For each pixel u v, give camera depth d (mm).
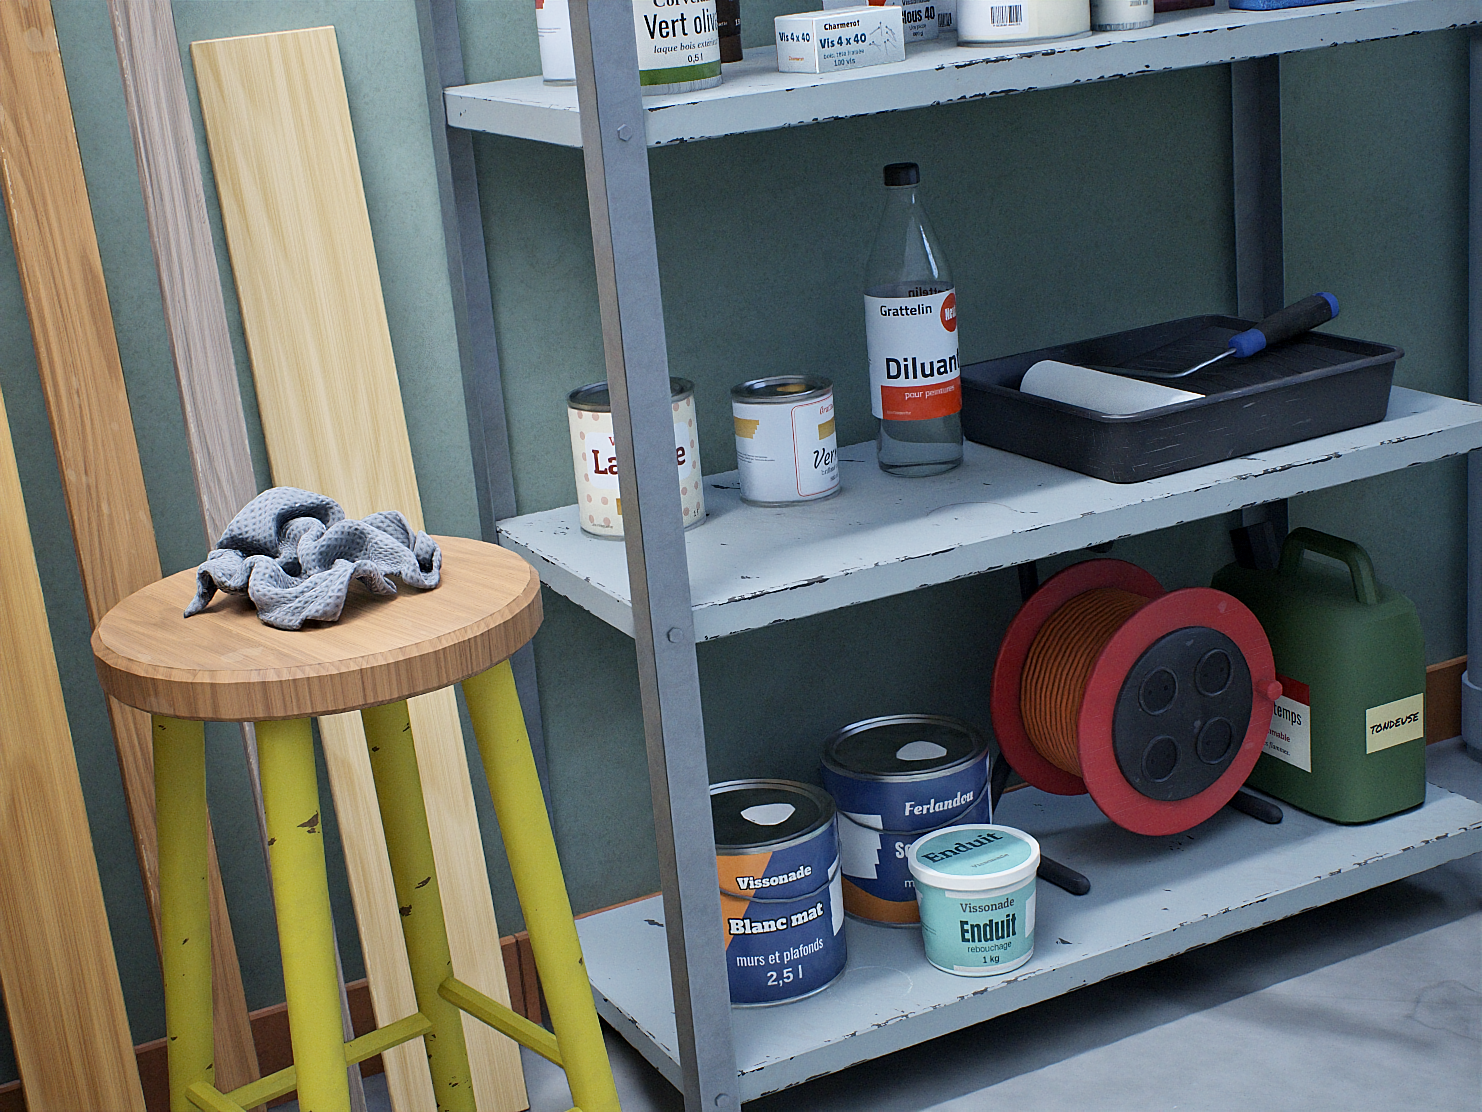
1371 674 2213
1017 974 2031
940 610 2353
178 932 1644
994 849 2048
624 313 1706
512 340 2076
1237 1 2025
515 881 1614
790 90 1732
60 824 1858
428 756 2012
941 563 1889
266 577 1519
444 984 1801
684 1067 1911
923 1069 2088
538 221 2062
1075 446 2053
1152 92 2329
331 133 1934
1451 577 2666
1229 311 2435
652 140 1691
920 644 2351
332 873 2112
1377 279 2517
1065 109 2287
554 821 2205
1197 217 2389
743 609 1814
